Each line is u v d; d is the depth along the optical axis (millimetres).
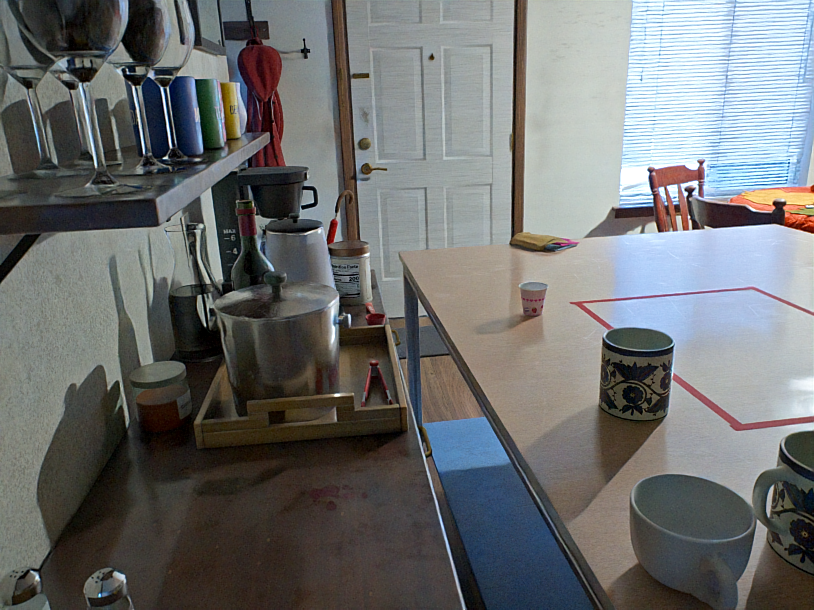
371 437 947
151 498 823
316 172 3738
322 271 1364
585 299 1548
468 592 1826
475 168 3839
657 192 3579
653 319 1399
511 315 1457
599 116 3834
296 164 3712
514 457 983
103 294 958
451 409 2875
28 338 725
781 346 1233
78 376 850
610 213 4019
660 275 1718
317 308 937
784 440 694
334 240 3867
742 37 3845
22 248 615
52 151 823
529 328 1374
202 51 1874
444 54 3637
